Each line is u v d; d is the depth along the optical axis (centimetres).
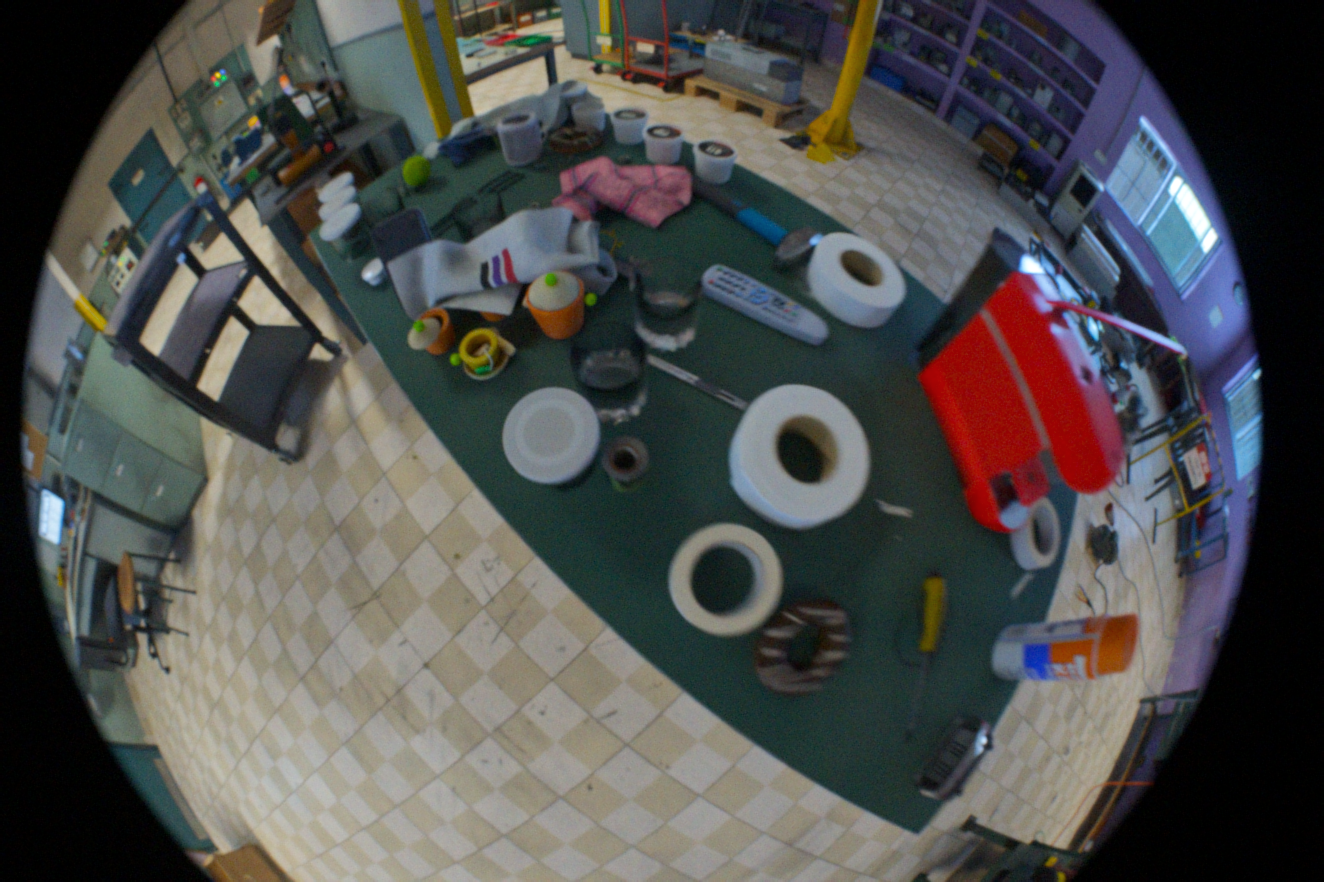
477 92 263.7
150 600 83.4
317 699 93.3
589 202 60.8
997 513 38.4
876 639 38.9
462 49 132.0
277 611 105.2
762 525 44.8
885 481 46.4
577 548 43.9
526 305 50.9
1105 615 18.7
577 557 43.5
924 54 227.7
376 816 75.2
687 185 64.7
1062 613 99.0
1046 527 40.5
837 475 41.4
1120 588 94.7
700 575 42.7
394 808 78.8
